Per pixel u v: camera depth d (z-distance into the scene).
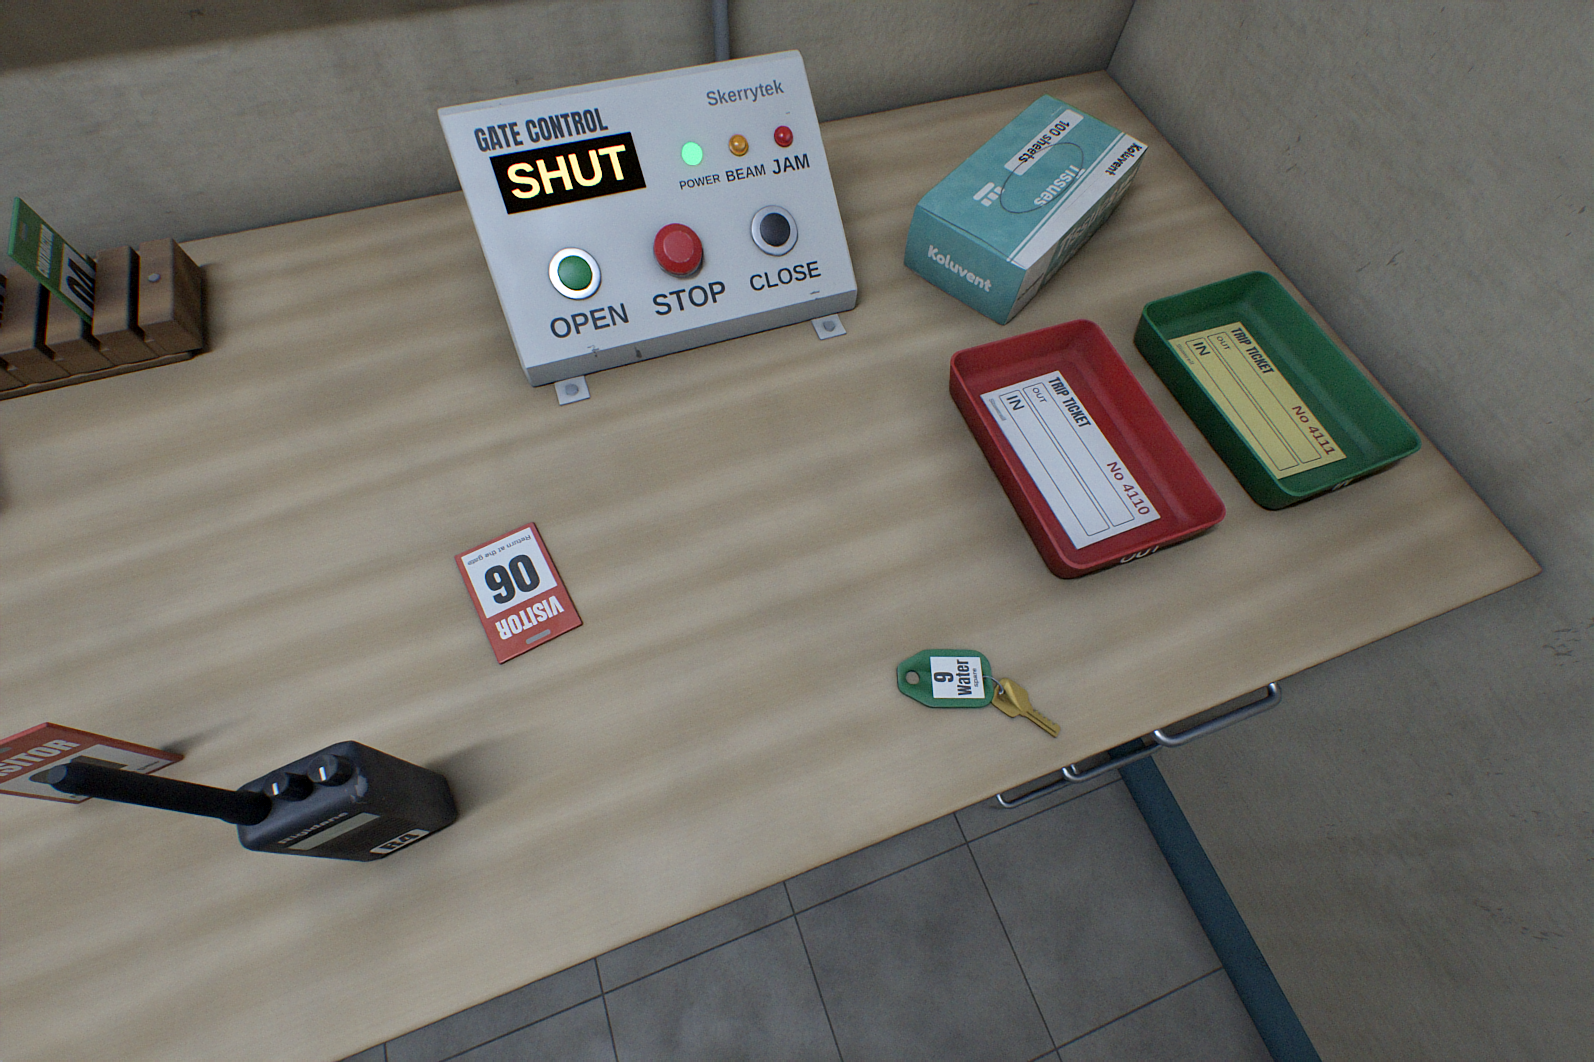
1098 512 0.527
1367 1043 0.851
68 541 0.482
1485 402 0.541
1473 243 0.518
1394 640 0.667
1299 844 0.860
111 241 0.590
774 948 1.064
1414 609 0.512
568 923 0.399
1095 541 0.516
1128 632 0.493
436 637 0.466
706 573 0.496
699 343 0.578
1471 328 0.535
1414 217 0.549
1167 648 0.489
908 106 0.743
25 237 0.478
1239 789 0.932
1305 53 0.588
